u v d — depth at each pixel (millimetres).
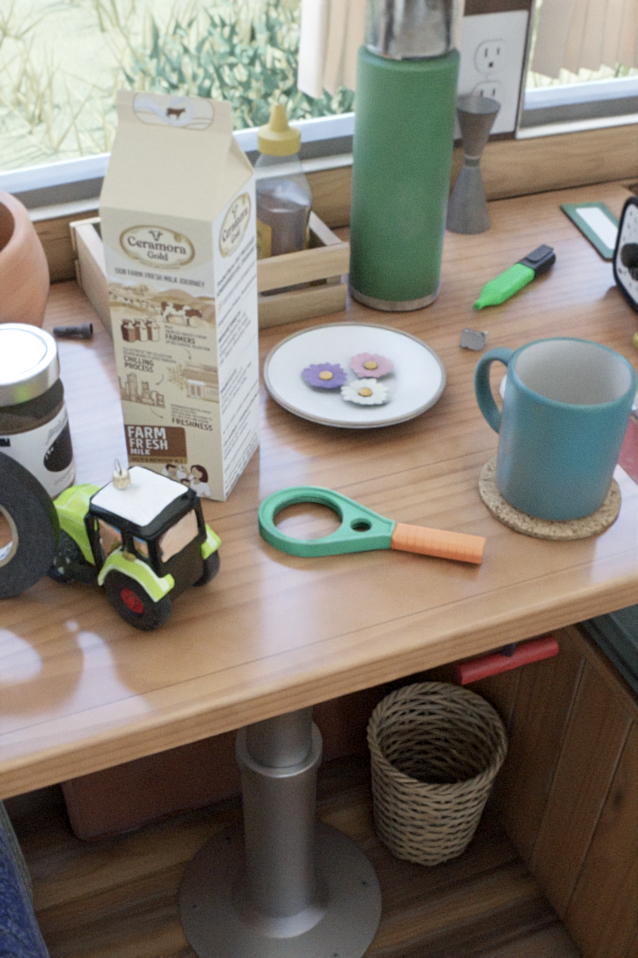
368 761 1559
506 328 953
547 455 729
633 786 1135
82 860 1449
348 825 1486
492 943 1365
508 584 735
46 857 1452
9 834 1080
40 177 985
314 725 1204
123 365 740
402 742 1582
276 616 716
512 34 1007
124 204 658
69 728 653
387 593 730
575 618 744
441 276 1015
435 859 1443
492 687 1395
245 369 769
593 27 1005
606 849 1223
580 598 732
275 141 875
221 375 725
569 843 1305
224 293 694
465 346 933
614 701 1128
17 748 643
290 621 712
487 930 1377
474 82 1028
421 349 900
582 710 1195
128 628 709
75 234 965
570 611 737
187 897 1406
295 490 785
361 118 869
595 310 975
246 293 733
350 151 1058
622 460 825
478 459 827
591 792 1223
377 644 699
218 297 686
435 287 971
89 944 1366
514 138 1090
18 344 738
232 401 758
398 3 794
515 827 1440
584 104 1115
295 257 918
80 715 660
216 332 698
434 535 747
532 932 1374
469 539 743
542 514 765
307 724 1141
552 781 1312
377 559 752
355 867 1434
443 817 1489
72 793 1400
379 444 839
